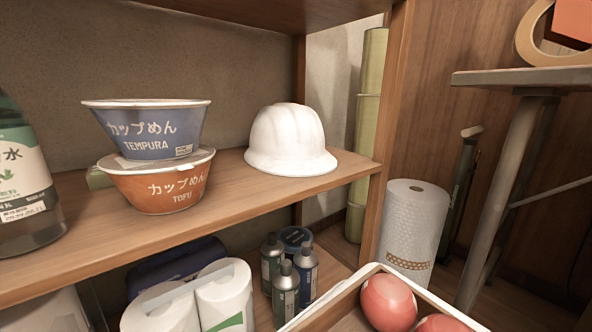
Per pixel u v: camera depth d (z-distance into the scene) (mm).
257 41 715
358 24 980
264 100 785
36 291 213
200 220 313
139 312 404
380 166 574
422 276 691
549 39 357
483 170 888
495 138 840
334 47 926
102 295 624
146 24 533
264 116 541
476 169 905
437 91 964
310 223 1131
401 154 1147
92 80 500
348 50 982
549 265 788
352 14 550
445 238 943
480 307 772
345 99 1054
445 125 964
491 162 863
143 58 546
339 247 1061
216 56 649
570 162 707
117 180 286
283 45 776
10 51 421
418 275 683
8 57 421
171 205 320
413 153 1097
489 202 396
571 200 720
